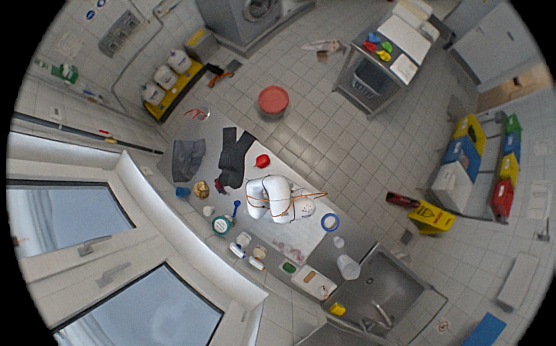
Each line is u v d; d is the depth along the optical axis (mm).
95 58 792
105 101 936
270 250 1059
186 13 1371
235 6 1197
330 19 2050
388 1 2080
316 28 2042
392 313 1147
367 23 2052
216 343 443
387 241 1948
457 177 1609
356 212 1961
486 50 1203
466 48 1577
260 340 486
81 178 478
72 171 427
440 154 1983
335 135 1988
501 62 1056
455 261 1183
